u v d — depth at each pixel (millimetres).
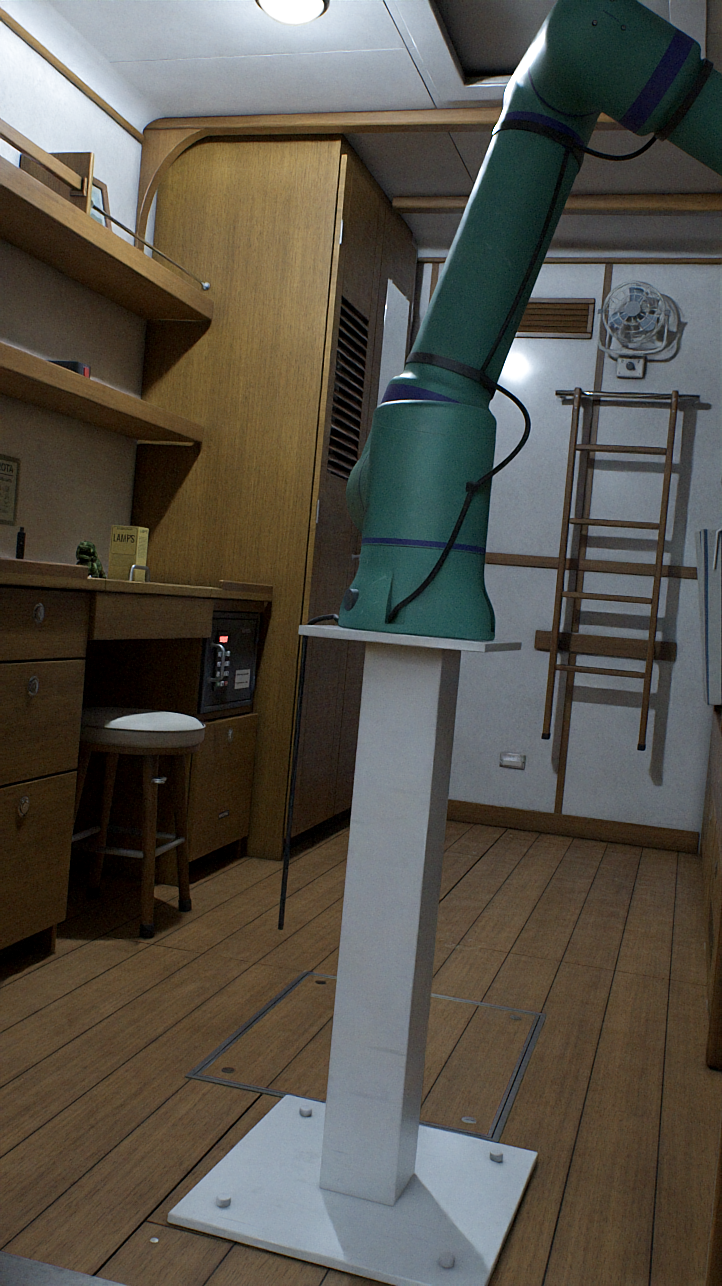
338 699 3672
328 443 3337
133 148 3265
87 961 2325
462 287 1598
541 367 4106
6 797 2115
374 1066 1462
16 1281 1254
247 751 3268
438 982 2383
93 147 3063
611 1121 1792
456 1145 1638
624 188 3514
